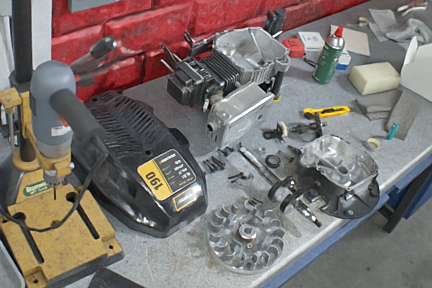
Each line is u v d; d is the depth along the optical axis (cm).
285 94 163.5
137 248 109.5
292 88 166.6
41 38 122.3
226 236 114.6
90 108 126.3
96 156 128.2
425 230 239.4
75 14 126.4
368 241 228.7
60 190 112.4
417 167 154.7
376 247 226.6
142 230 112.2
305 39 187.6
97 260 101.7
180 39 159.4
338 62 178.9
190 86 136.9
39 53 124.3
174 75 138.4
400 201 227.7
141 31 145.5
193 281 105.5
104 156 71.1
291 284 204.0
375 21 213.4
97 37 135.2
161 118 144.1
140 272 104.8
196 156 135.2
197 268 108.3
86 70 139.0
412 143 155.4
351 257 220.0
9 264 96.4
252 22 181.0
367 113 162.0
